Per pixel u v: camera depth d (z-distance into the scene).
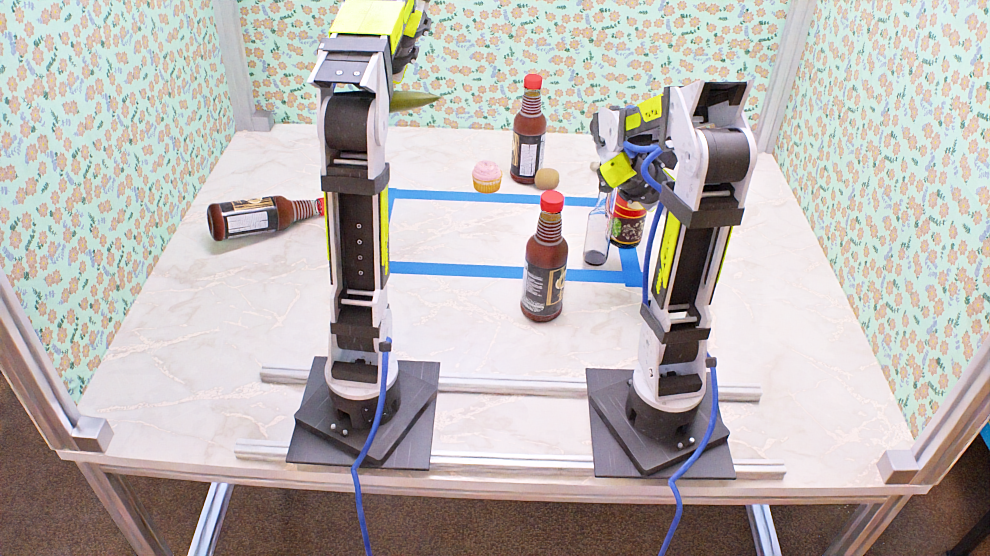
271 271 1.198
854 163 1.184
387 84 0.740
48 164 0.863
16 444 1.742
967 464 1.810
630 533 1.651
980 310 0.833
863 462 0.937
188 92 1.288
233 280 1.177
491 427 0.968
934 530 1.655
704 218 0.728
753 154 0.693
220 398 0.984
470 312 1.140
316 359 1.014
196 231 1.276
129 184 1.089
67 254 0.922
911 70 1.000
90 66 0.944
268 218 1.231
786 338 1.120
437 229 1.304
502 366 1.054
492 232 1.303
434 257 1.242
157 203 1.193
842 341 1.119
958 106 0.884
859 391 1.037
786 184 1.476
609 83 1.510
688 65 1.476
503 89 1.526
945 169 0.916
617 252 1.272
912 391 0.980
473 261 1.238
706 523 1.674
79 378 0.962
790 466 0.931
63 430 0.865
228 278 1.180
